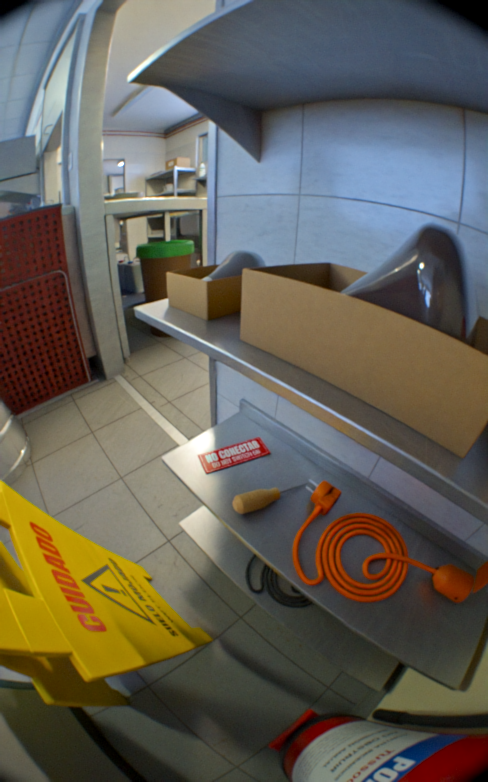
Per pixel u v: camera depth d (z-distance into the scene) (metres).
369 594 0.262
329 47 0.075
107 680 0.362
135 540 0.701
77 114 0.582
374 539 0.332
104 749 0.181
